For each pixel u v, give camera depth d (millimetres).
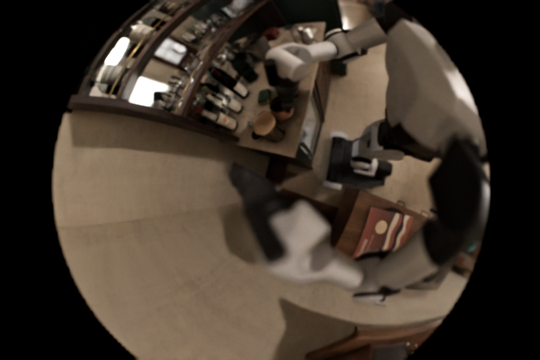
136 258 237
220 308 248
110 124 179
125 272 150
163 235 445
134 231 340
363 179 1008
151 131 401
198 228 635
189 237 530
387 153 332
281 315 273
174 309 167
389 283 115
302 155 848
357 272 176
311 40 426
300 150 773
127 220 358
